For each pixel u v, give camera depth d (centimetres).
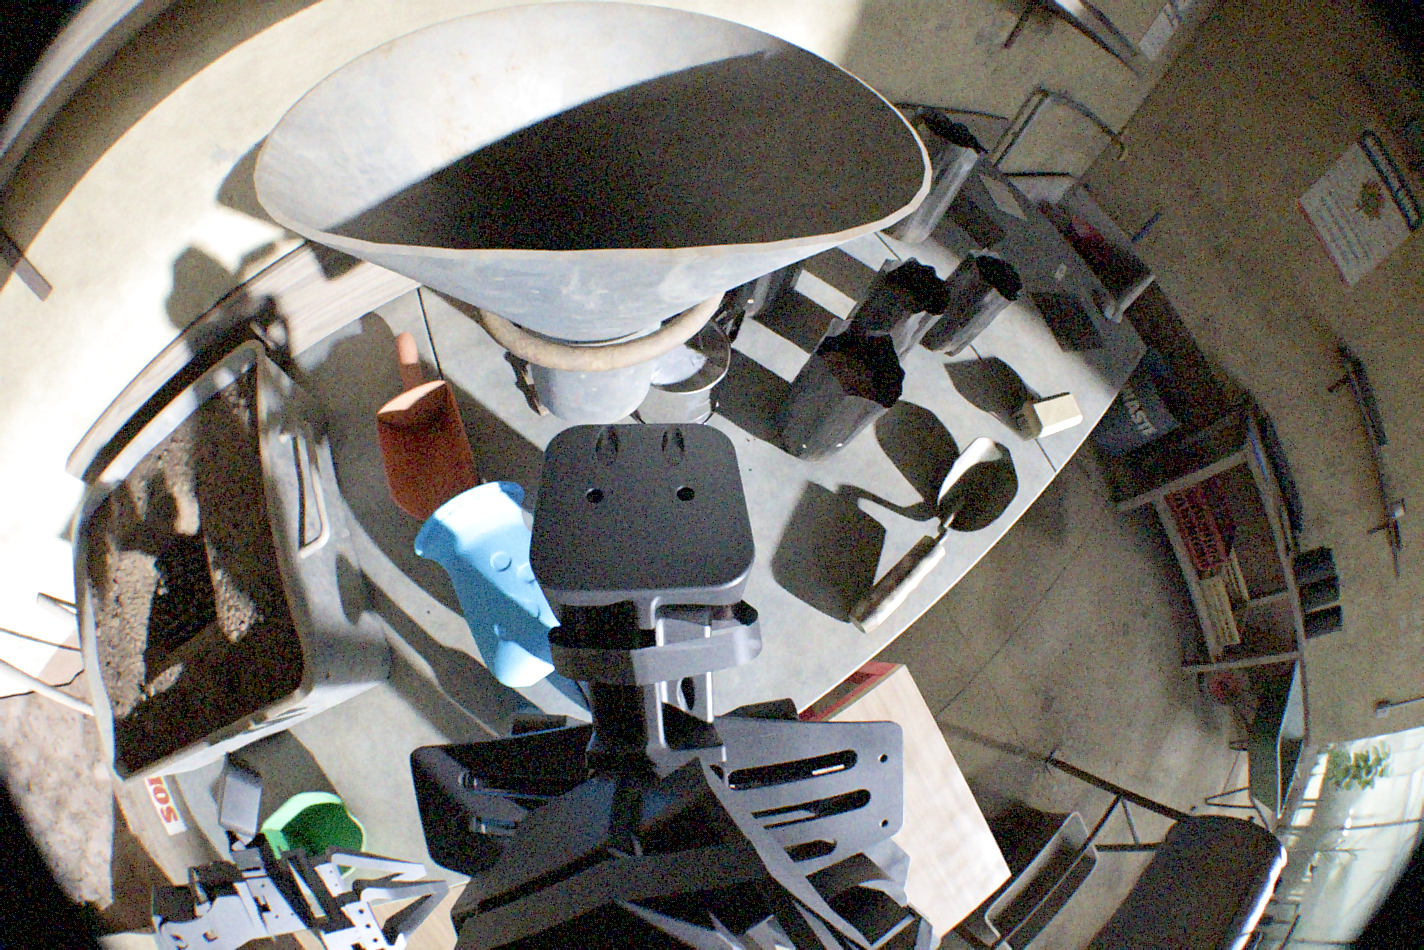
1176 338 140.9
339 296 40.7
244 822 9.1
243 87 14.6
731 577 8.7
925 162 10.4
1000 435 56.9
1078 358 68.7
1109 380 69.2
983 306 49.1
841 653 42.6
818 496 48.4
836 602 44.5
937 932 36.3
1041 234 84.0
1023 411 56.0
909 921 27.3
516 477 43.1
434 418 43.0
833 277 61.3
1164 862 46.6
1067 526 151.4
